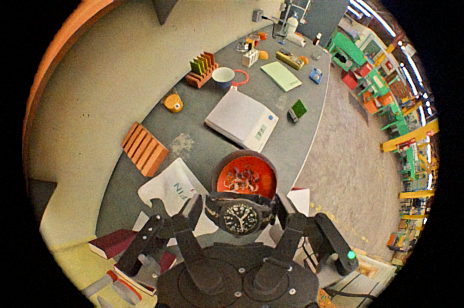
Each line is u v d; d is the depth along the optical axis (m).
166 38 0.270
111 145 0.329
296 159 0.423
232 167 0.392
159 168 0.400
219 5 0.280
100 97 0.197
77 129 0.152
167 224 0.074
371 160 1.374
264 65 0.513
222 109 0.405
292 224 0.066
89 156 0.231
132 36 0.163
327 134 1.439
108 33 0.088
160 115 0.450
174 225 0.069
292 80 0.498
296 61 0.512
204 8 0.256
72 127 0.130
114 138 0.332
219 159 0.416
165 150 0.386
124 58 0.197
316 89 0.517
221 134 0.437
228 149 0.425
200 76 0.445
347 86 1.798
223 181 0.379
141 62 0.264
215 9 0.291
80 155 0.187
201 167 0.408
